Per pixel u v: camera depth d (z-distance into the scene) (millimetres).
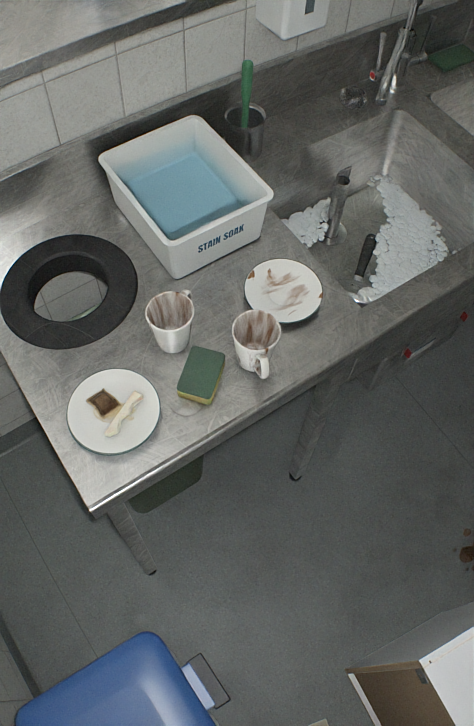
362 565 1850
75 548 1857
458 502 1945
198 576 1828
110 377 1095
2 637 1635
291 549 1870
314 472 1985
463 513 1928
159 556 1853
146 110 1232
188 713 1130
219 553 1861
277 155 1385
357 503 1940
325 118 1450
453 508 1936
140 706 1130
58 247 1239
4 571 1817
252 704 1664
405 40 1291
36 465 1976
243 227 1193
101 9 792
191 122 1259
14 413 1855
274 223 1289
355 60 1447
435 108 1484
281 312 1172
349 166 1420
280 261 1220
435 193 1538
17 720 1121
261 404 1094
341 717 1649
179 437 1066
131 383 1092
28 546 1855
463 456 2018
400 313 1192
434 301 1206
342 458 2009
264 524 1905
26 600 1780
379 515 1923
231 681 1692
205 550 1864
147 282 1213
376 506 1936
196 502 1933
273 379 1120
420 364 2175
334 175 1562
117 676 1156
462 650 1075
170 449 1055
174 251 1123
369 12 1364
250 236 1238
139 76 1157
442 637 1197
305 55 1339
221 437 1085
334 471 1988
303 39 1322
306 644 1742
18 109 1059
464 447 2033
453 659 1067
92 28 770
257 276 1206
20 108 1060
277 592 1810
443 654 1071
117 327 1165
